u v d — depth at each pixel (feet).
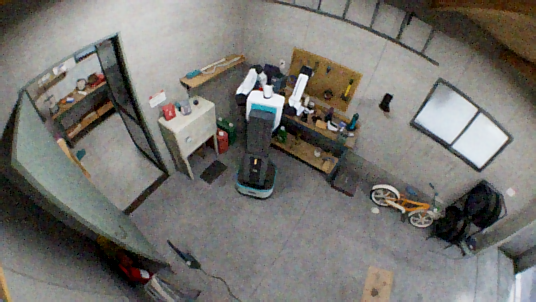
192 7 4.969
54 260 1.977
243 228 7.388
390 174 8.616
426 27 4.227
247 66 9.233
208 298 5.347
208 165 9.136
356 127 8.147
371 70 6.316
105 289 3.089
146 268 5.522
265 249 6.936
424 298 5.523
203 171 8.640
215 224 7.309
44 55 1.888
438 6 2.934
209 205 7.812
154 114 6.062
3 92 1.165
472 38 3.391
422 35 4.476
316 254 7.001
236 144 10.258
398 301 5.590
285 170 9.579
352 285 6.177
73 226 4.047
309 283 6.187
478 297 4.829
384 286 6.097
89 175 7.291
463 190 6.486
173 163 8.270
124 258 4.953
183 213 7.359
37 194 2.615
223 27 6.730
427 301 5.395
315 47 6.915
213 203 7.903
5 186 1.428
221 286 5.736
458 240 6.076
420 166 7.389
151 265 5.656
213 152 9.695
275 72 4.779
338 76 7.133
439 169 6.843
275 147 10.488
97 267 3.704
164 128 6.276
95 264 3.737
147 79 5.100
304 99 8.722
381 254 7.111
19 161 0.960
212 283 5.751
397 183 8.673
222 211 7.733
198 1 4.999
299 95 5.412
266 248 6.968
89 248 4.196
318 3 5.502
